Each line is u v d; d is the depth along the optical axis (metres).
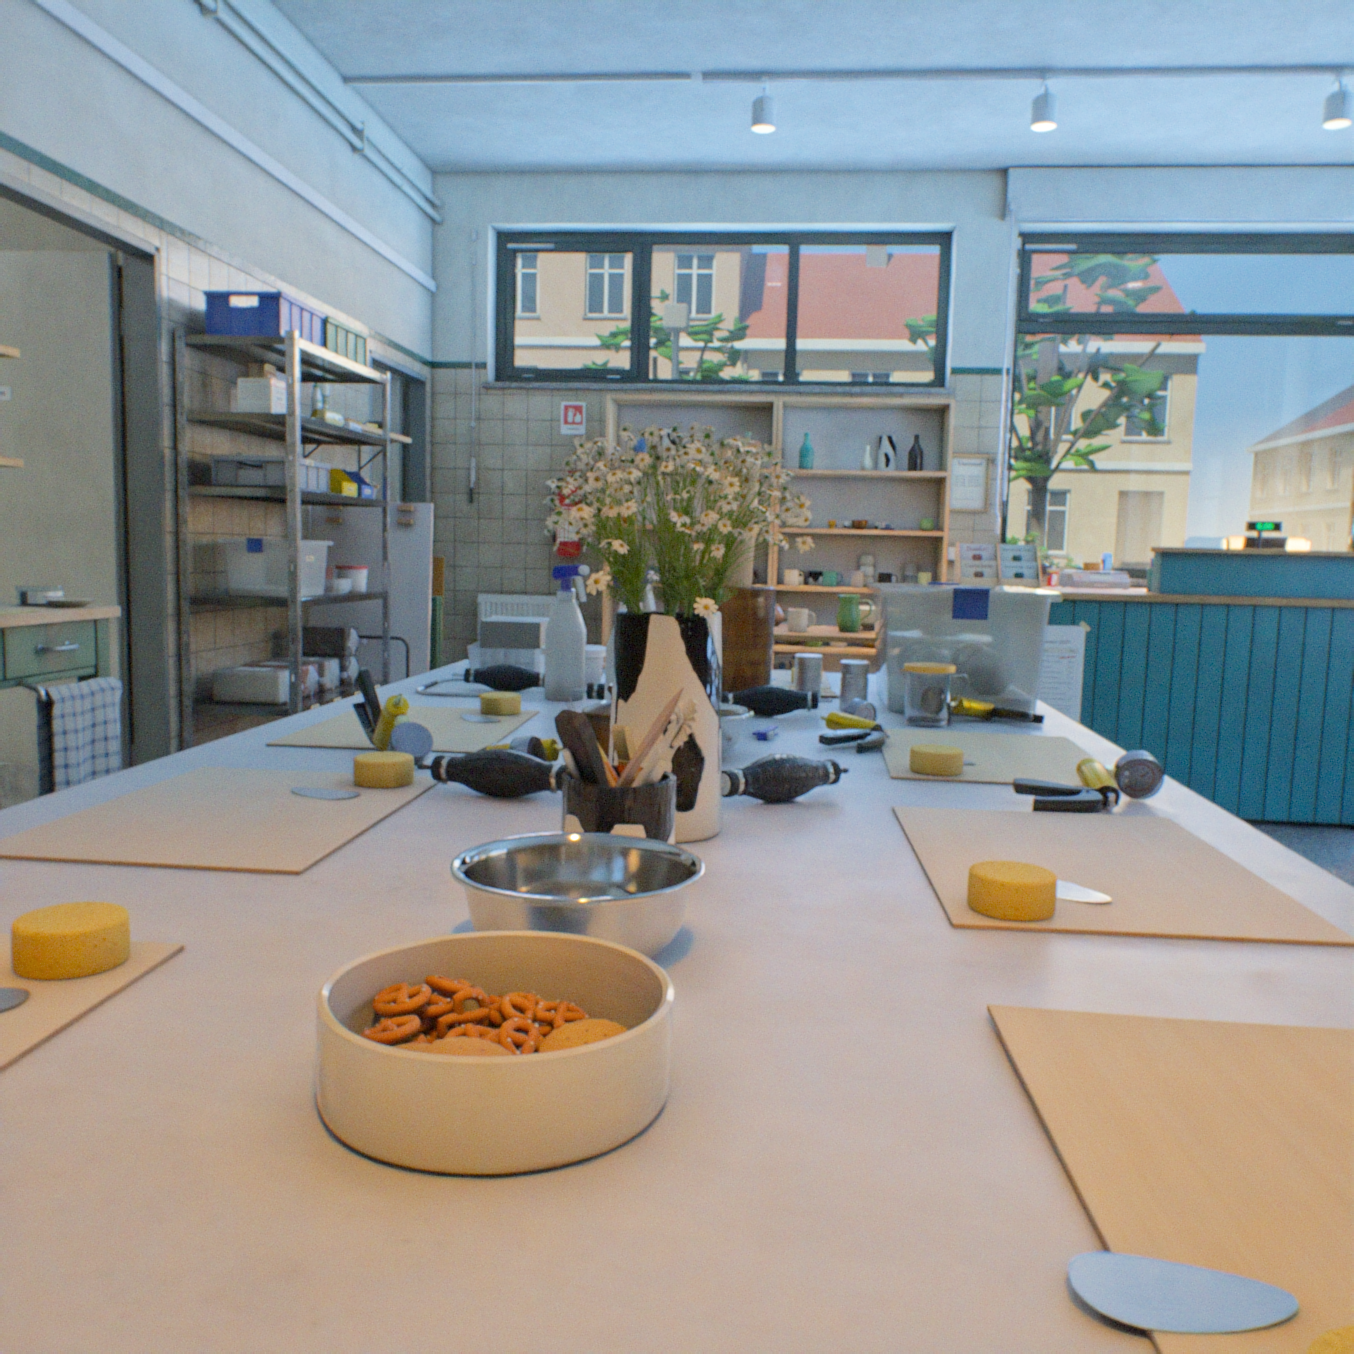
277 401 4.320
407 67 5.532
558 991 0.658
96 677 3.116
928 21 4.914
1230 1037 0.659
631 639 1.077
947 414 6.768
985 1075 0.613
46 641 2.899
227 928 0.813
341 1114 0.520
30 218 4.239
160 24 4.072
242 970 0.734
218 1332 0.399
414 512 5.406
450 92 5.823
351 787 1.273
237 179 4.664
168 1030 0.642
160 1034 0.637
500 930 0.722
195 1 4.298
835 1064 0.622
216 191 4.502
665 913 0.735
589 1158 0.519
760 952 0.793
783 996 0.715
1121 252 6.904
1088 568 6.487
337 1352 0.391
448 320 7.171
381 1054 0.501
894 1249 0.457
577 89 5.742
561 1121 0.504
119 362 4.175
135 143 3.948
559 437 7.181
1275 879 1.013
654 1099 0.546
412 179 6.576
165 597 4.243
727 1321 0.412
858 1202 0.490
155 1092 0.570
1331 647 4.621
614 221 7.011
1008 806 1.284
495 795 1.254
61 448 4.187
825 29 5.015
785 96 5.761
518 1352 0.393
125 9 3.862
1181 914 0.891
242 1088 0.577
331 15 5.006
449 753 1.519
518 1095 0.496
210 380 4.510
